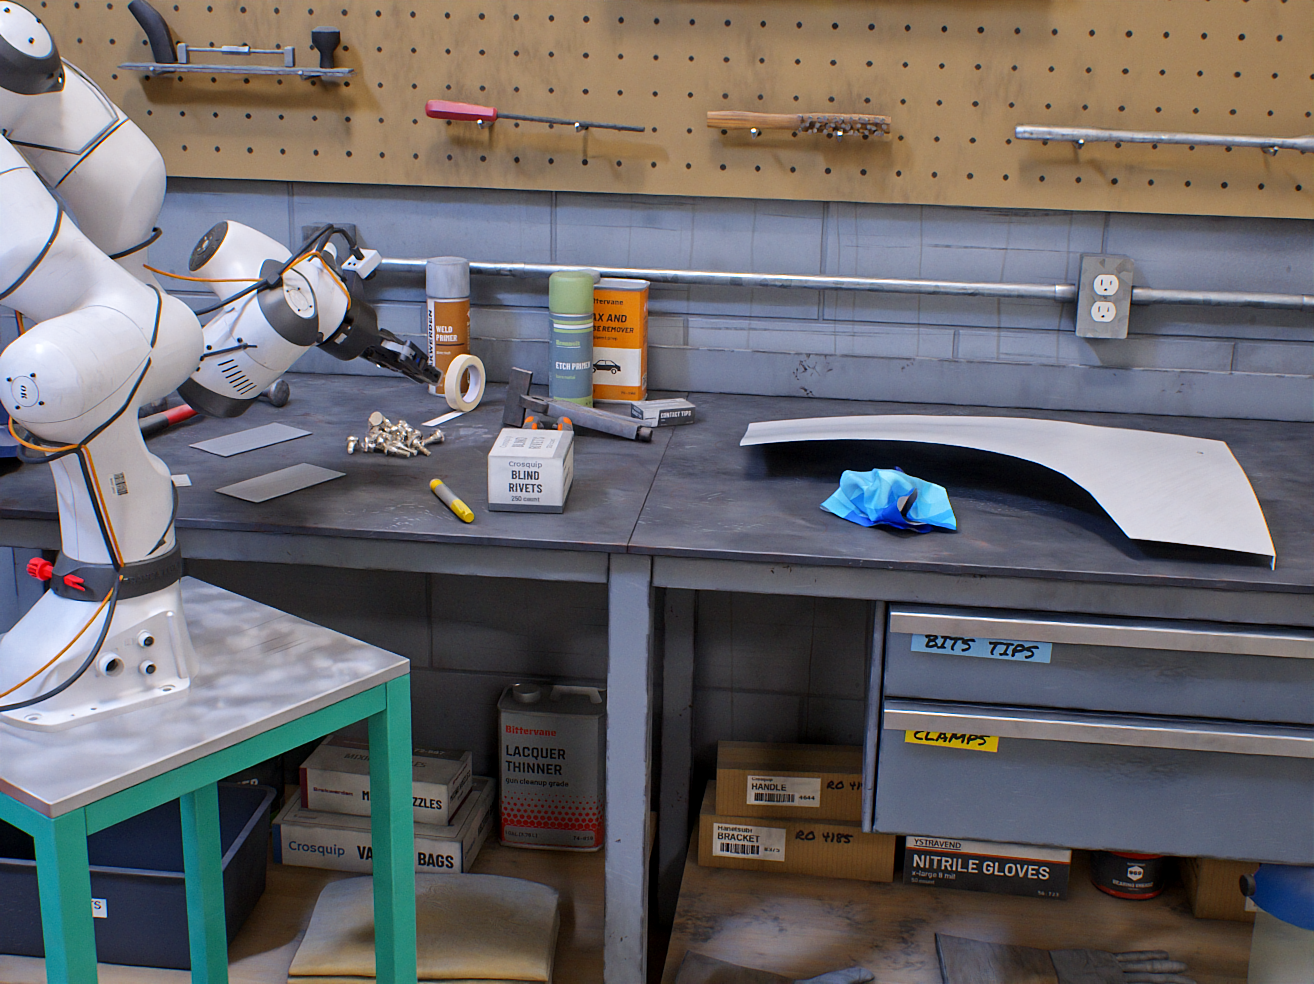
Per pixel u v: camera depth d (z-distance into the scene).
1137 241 2.600
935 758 2.133
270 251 2.021
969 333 2.670
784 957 2.540
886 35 2.530
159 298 1.798
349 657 1.920
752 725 2.906
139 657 1.798
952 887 2.728
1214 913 2.657
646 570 2.093
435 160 2.660
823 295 2.679
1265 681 2.055
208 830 2.214
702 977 2.443
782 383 2.713
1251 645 2.017
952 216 2.621
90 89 1.899
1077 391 2.663
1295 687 2.053
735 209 2.655
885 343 2.690
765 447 2.457
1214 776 2.098
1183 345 2.638
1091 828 2.136
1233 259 2.592
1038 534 2.128
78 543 1.776
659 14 2.558
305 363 2.794
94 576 1.772
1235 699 2.066
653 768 2.950
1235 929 2.635
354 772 2.753
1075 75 2.516
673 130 2.605
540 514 2.162
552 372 2.586
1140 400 2.656
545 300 2.732
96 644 1.696
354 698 1.869
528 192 2.685
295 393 2.682
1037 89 2.528
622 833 2.202
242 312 1.959
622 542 2.071
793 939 2.586
